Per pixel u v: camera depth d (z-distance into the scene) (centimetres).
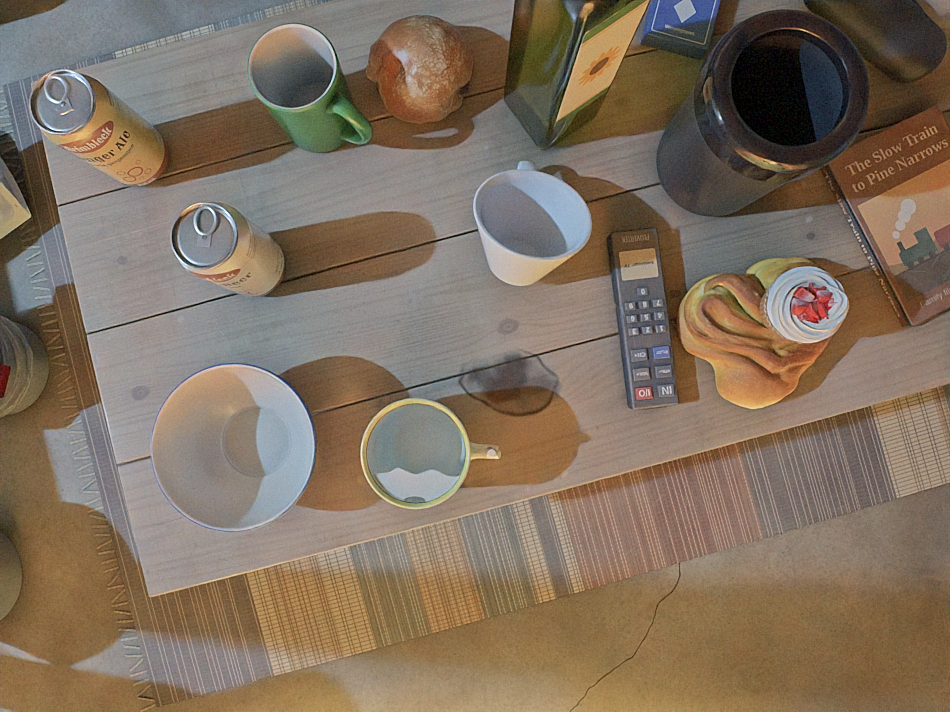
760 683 101.4
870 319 57.9
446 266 58.0
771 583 102.0
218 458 55.9
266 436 56.6
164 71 58.7
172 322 57.8
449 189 58.3
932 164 57.1
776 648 101.6
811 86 48.1
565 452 57.4
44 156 103.9
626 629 101.7
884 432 102.4
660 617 101.8
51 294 103.1
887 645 101.7
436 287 57.9
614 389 57.6
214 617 101.1
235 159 58.4
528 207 55.3
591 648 101.6
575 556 101.6
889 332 57.9
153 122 58.5
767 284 54.3
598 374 57.7
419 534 101.7
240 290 52.5
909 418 102.5
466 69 55.3
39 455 102.6
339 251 58.0
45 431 102.7
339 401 57.5
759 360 53.4
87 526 102.2
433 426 56.8
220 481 55.1
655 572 102.1
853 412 102.6
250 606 101.2
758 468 102.2
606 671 101.5
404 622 101.1
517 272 51.6
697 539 101.7
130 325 57.7
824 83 46.8
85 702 101.1
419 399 49.3
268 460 56.5
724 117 42.4
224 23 104.9
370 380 57.6
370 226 58.1
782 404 57.6
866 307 58.0
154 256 58.0
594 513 101.9
